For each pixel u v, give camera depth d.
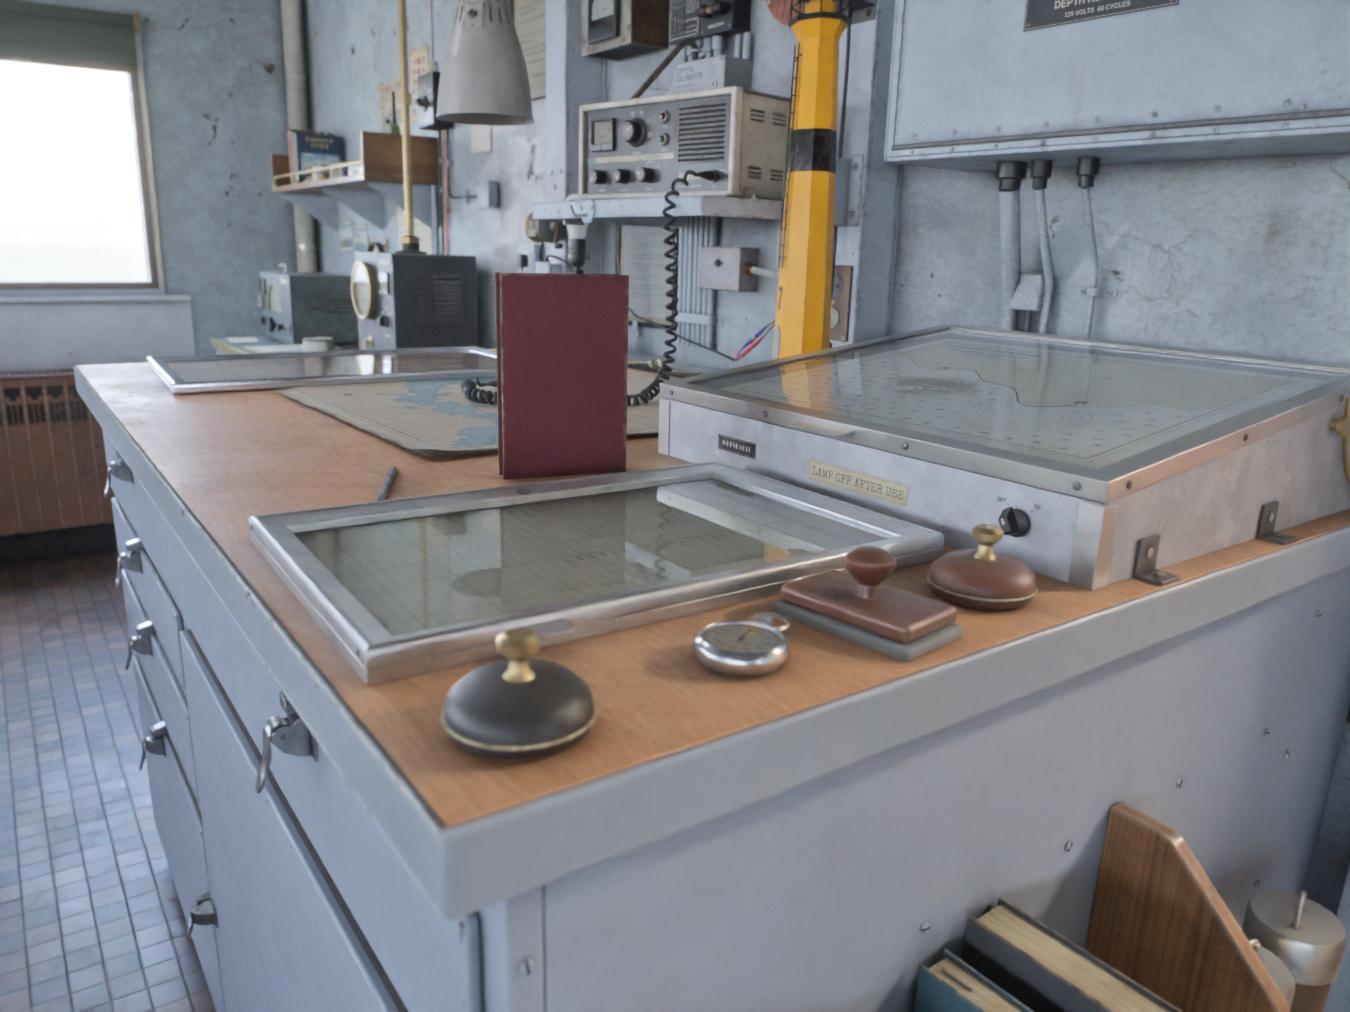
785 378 1.109
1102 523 0.671
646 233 2.077
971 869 0.675
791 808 0.544
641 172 1.511
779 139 1.460
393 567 0.674
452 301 2.651
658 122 1.495
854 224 1.487
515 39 1.617
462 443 1.099
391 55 3.128
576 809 0.419
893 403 0.958
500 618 0.553
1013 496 0.729
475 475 0.973
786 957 0.574
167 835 1.731
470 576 0.642
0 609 3.217
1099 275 1.261
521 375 0.939
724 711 0.489
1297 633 0.934
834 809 0.568
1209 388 0.933
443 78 1.614
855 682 0.527
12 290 3.478
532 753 0.431
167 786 1.603
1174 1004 0.752
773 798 0.533
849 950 0.611
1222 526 0.786
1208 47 0.947
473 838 0.391
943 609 0.583
